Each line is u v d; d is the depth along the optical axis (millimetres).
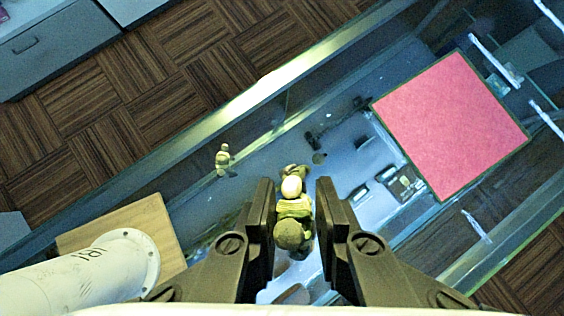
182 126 1365
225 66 1429
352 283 63
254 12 1492
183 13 1483
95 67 1416
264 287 81
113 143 1343
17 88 1282
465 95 400
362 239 64
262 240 73
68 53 1296
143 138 1350
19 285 181
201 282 53
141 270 313
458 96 400
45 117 1361
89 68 1414
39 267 210
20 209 1276
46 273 205
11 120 1355
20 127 1349
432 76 405
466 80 405
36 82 1355
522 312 1231
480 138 388
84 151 1333
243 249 63
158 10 1459
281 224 86
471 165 381
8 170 1309
